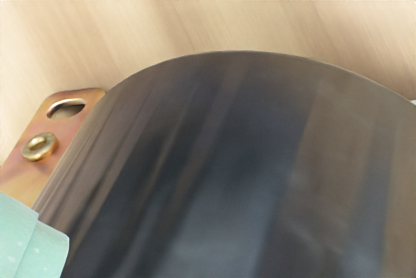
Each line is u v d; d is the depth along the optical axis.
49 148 0.129
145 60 0.135
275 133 0.086
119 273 0.074
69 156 0.099
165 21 0.131
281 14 0.124
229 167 0.083
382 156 0.088
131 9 0.133
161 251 0.075
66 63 0.141
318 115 0.089
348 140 0.088
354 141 0.088
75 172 0.092
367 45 0.120
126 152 0.089
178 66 0.099
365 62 0.121
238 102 0.090
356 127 0.089
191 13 0.129
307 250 0.076
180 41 0.132
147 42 0.134
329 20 0.121
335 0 0.120
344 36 0.121
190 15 0.129
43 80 0.145
